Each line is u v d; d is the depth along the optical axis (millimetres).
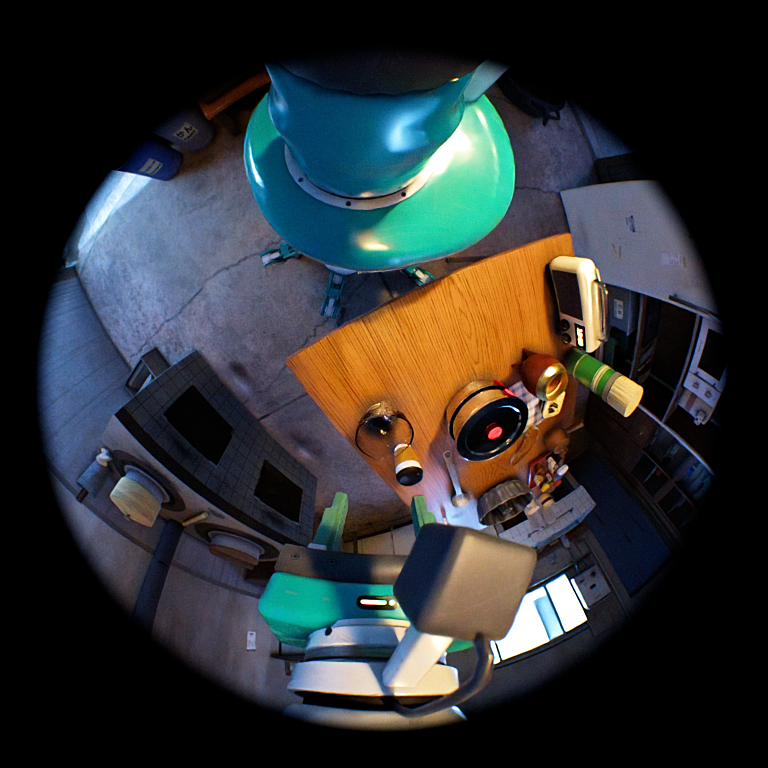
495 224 220
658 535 858
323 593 72
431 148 104
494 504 688
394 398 491
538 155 631
